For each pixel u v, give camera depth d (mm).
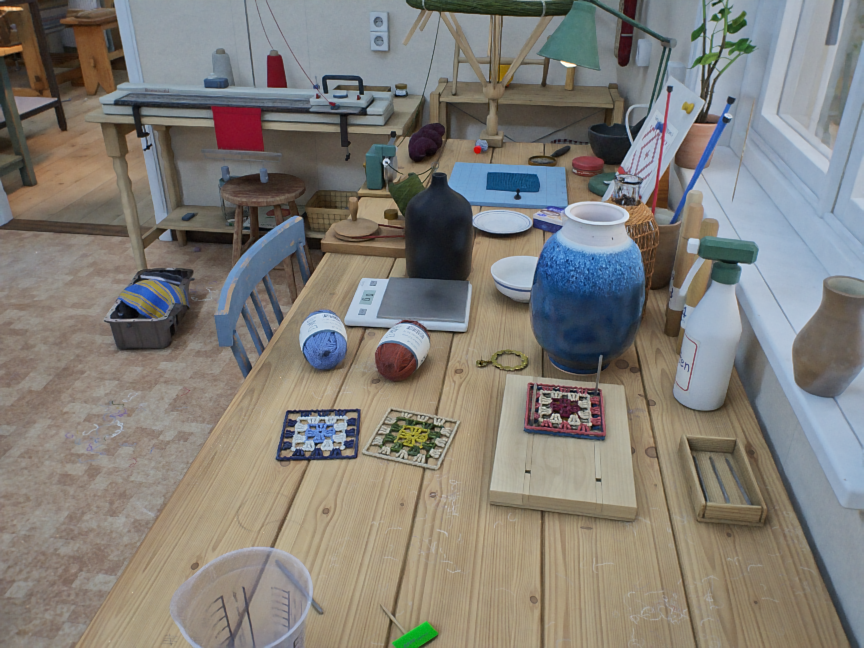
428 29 2852
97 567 1744
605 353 1058
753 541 825
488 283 1388
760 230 1263
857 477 713
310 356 1103
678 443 976
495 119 2161
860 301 768
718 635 718
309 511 861
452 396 1066
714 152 1668
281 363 1140
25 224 3599
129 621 727
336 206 3206
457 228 1321
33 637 1577
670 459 948
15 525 1861
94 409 2291
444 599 753
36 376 2449
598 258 1002
